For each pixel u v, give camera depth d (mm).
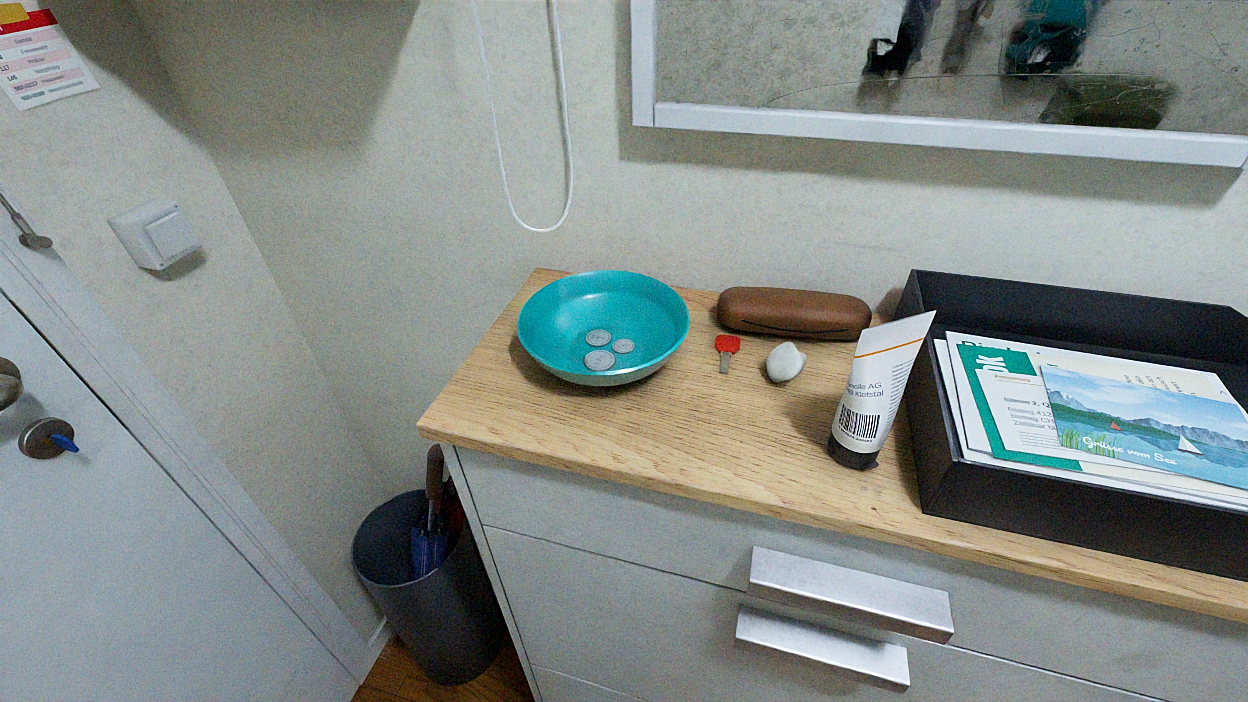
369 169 699
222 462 841
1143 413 468
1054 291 531
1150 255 510
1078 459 435
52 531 642
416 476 1175
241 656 934
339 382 1029
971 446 450
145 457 730
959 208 531
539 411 507
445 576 1020
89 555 683
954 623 479
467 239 726
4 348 575
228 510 864
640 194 616
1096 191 490
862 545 447
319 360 1001
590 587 635
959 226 541
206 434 821
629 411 505
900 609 444
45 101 582
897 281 595
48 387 616
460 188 678
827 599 452
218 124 721
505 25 542
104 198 649
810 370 541
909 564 445
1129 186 480
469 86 592
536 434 486
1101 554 387
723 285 660
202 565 836
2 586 605
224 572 875
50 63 582
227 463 863
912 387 490
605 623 687
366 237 775
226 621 894
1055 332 557
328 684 1166
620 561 578
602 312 597
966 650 502
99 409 668
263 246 848
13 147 565
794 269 621
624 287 598
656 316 576
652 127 565
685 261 654
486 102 598
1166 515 353
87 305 639
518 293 659
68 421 640
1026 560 387
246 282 844
